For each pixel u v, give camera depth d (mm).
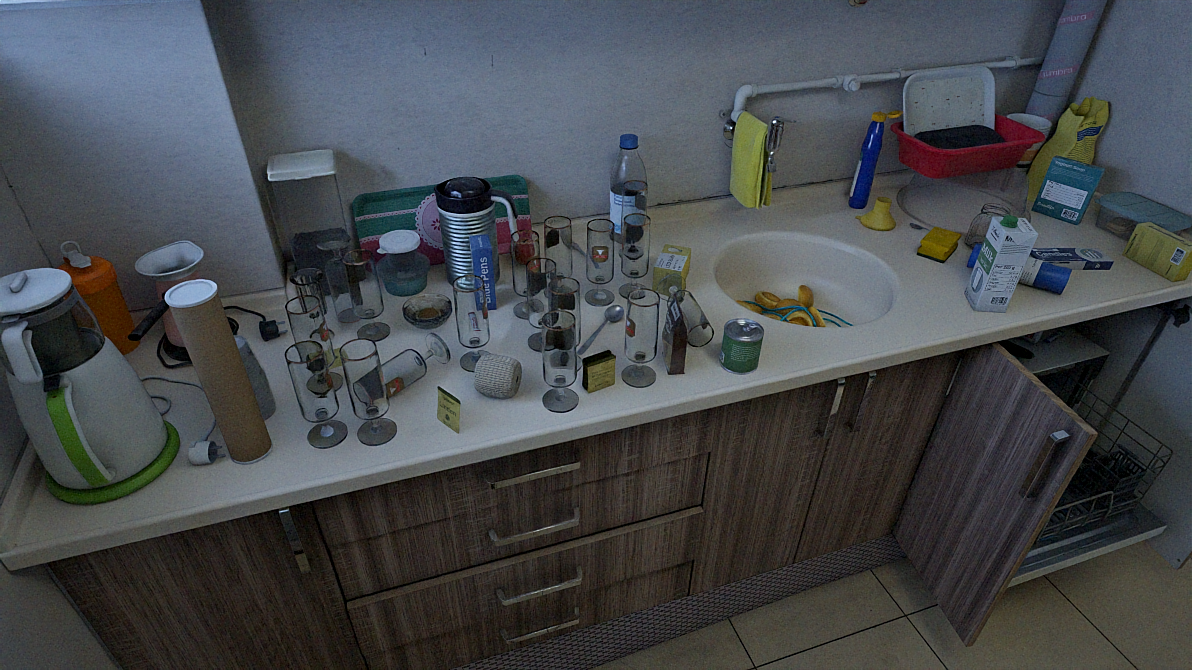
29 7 1099
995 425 1512
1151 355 1849
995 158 1808
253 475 1127
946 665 1798
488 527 1398
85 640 1202
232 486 1108
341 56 1407
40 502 1080
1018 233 1407
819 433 1555
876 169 2016
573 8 1498
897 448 1719
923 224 1852
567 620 1677
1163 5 1708
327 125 1471
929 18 1793
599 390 1302
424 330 1451
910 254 1722
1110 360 1961
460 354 1387
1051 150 1904
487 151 1614
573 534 1498
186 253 1340
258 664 1407
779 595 1933
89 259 1269
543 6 1476
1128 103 1826
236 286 1478
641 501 1510
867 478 1752
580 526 1491
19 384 973
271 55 1366
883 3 1727
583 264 1672
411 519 1302
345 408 1257
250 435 1121
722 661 1803
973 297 1527
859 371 1394
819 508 1759
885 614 1913
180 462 1149
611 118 1667
